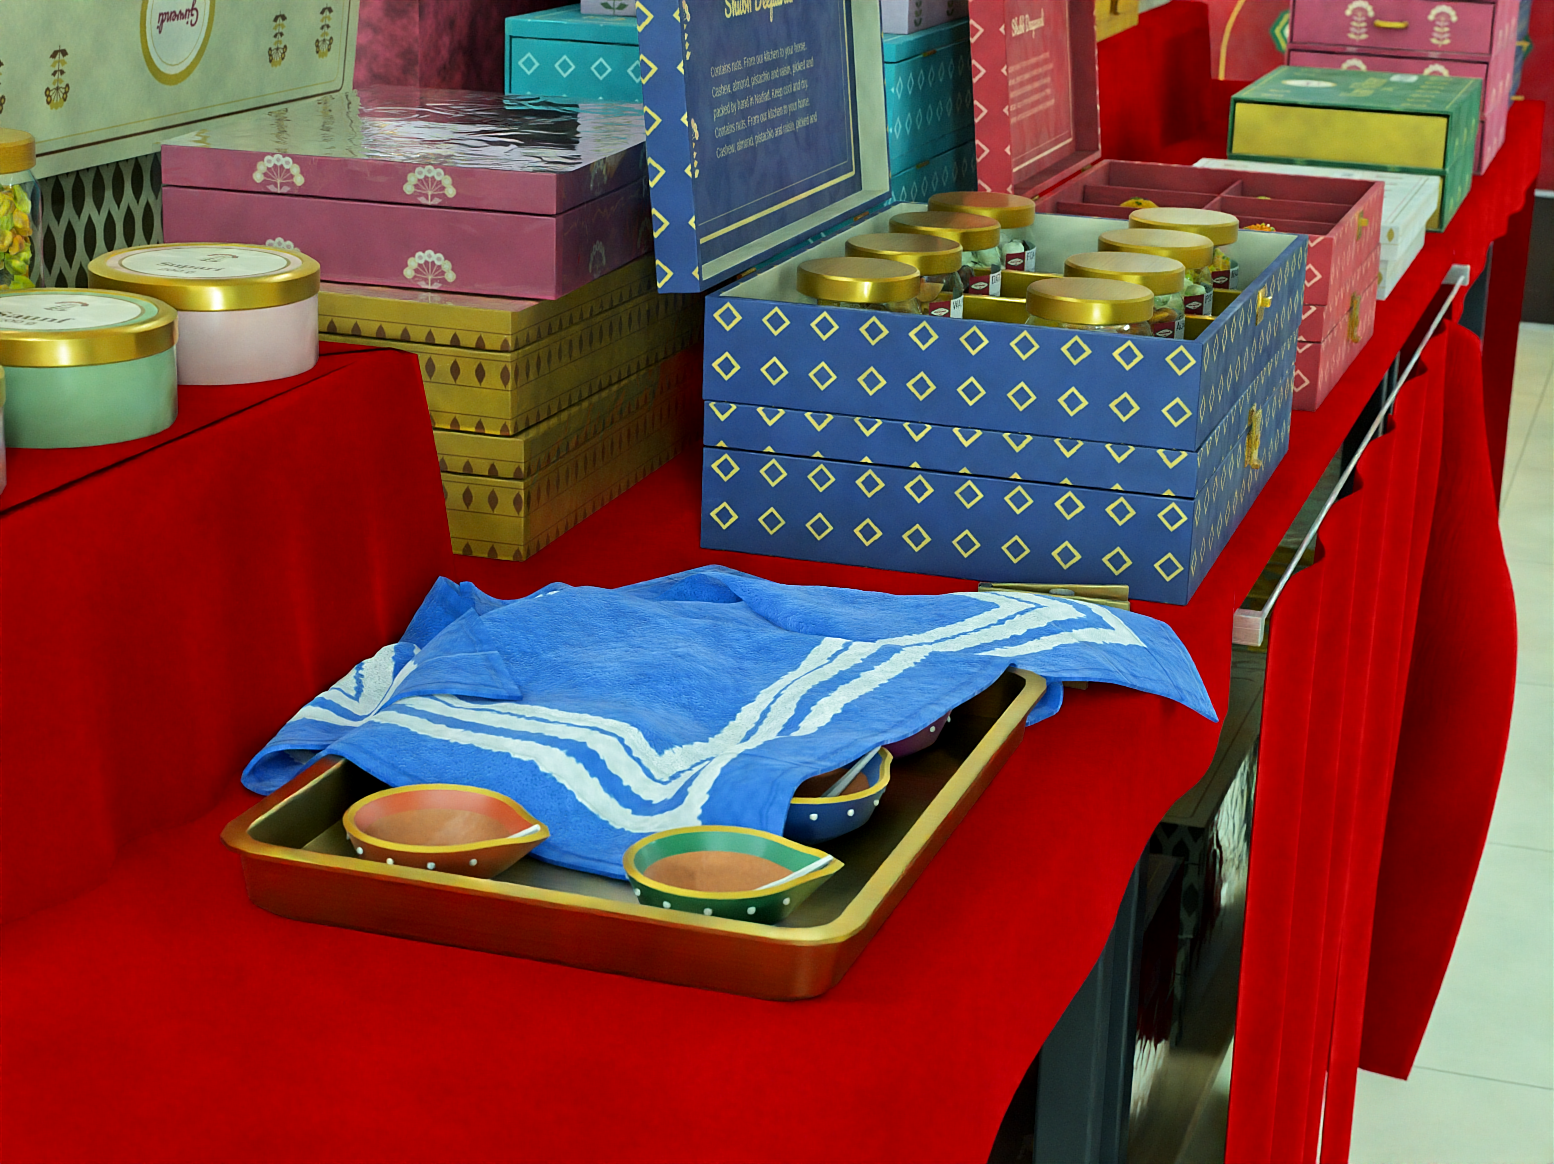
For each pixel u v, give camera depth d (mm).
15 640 1021
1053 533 1465
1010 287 1710
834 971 983
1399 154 2609
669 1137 887
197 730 1138
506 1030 956
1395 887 2513
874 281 1483
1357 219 1976
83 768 1062
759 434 1500
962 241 1644
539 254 1474
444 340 1470
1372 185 2113
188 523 1134
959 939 1041
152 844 1103
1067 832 1156
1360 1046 2567
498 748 1126
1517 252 3740
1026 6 2021
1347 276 1960
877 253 1565
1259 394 1625
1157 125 3067
